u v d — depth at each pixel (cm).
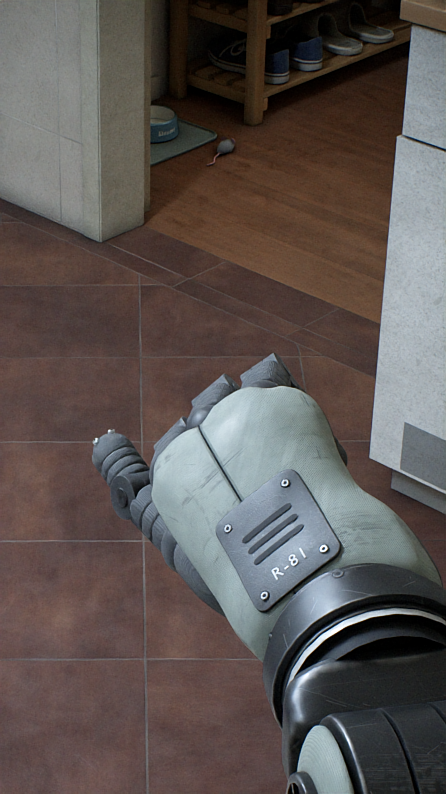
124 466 65.2
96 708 250.6
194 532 59.0
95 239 378.0
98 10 349.8
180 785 237.2
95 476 301.0
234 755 242.2
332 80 457.7
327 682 51.0
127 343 340.2
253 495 57.6
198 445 60.0
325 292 357.6
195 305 353.2
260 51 422.1
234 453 58.9
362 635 51.6
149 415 317.7
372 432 287.0
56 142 376.3
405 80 457.4
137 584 275.2
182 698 252.3
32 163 384.9
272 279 362.7
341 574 53.4
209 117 436.9
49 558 281.1
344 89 452.3
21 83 376.9
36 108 376.6
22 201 392.7
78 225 382.0
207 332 343.8
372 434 287.2
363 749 46.1
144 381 328.0
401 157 260.0
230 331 344.0
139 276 364.3
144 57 364.5
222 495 58.5
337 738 47.3
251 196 397.2
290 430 58.3
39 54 368.9
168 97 448.4
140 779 238.3
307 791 46.9
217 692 253.3
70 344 340.1
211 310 351.4
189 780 238.1
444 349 268.8
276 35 443.7
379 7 500.6
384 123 432.9
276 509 56.9
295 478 57.1
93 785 237.4
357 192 398.6
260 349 337.9
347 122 433.6
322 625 52.2
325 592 52.7
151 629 265.6
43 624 266.8
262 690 253.6
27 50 371.2
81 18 353.7
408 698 50.7
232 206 392.8
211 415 60.3
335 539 55.2
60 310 351.8
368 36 458.6
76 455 306.7
